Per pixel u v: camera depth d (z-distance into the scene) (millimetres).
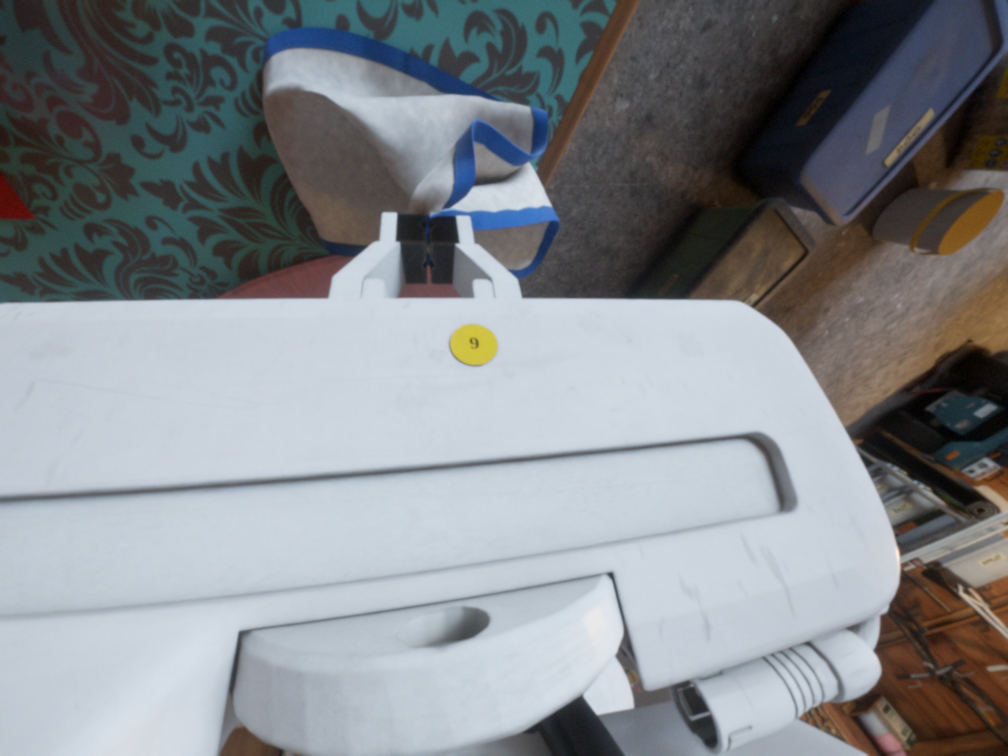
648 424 53
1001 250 1485
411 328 56
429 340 55
